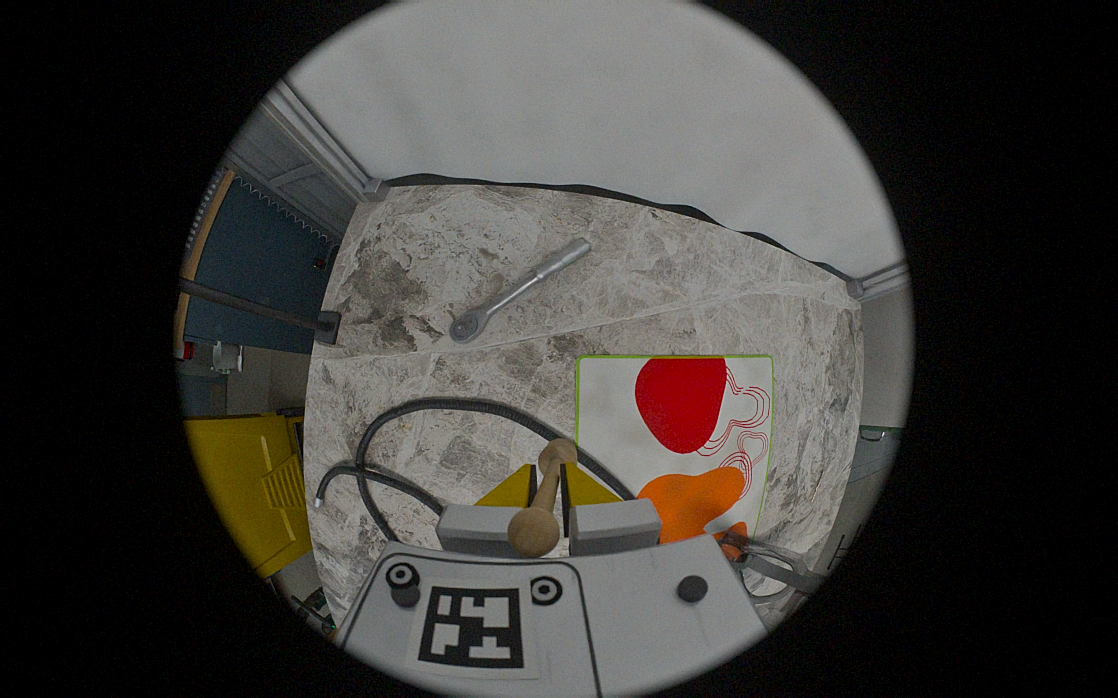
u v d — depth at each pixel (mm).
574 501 70
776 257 409
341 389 404
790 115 161
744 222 387
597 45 176
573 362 397
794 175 236
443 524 54
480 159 392
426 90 248
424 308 418
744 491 349
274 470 782
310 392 405
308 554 1032
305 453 388
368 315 421
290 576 981
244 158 337
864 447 977
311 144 259
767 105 171
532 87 241
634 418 379
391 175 454
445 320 413
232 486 507
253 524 527
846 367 368
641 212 429
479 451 383
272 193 539
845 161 160
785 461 353
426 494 374
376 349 411
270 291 715
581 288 412
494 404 382
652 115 259
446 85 240
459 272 424
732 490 351
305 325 354
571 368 396
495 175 429
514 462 379
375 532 364
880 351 484
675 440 371
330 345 417
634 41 160
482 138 339
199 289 139
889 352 435
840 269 393
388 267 432
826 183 221
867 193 171
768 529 333
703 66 159
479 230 434
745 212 361
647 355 394
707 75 168
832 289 395
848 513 899
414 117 302
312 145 262
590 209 432
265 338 716
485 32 160
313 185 578
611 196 610
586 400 385
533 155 372
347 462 385
